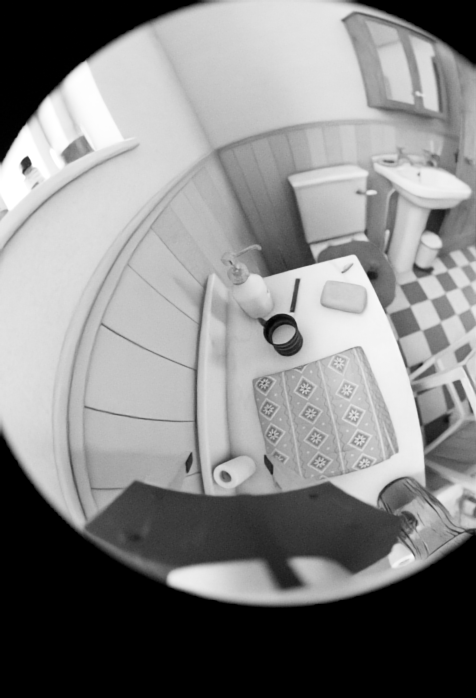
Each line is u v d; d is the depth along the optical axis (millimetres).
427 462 331
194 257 380
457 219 819
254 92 434
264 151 711
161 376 207
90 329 114
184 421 220
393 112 457
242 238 839
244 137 623
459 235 962
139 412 145
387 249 1362
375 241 1287
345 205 834
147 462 114
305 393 279
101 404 100
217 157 678
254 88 414
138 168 213
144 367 182
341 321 341
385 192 921
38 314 57
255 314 377
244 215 997
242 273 306
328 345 323
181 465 87
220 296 413
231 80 356
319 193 773
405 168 642
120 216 185
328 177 705
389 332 298
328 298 347
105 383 117
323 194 779
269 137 647
